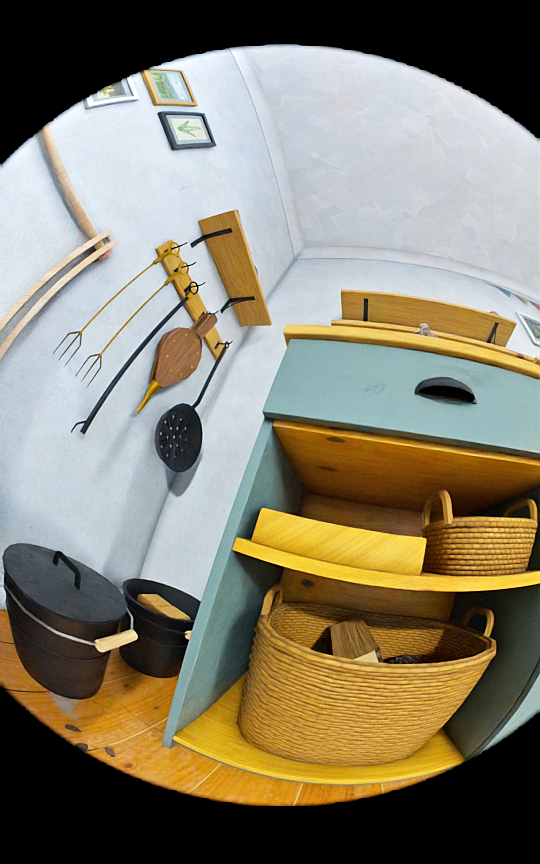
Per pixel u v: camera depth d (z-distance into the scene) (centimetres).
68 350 38.8
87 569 33.2
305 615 46.8
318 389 34.4
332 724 12.7
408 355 34.5
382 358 35.2
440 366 32.2
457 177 62.0
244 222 91.5
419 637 36.5
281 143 78.9
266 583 45.1
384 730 9.8
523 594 19.1
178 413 76.2
